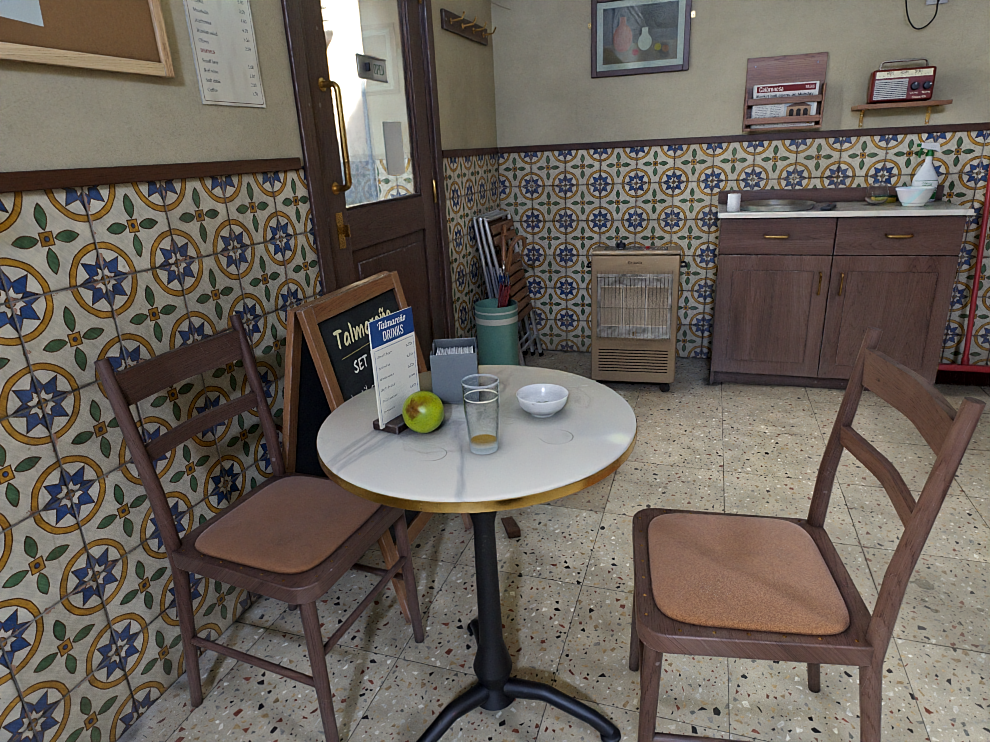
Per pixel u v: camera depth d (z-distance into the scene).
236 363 1.713
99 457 1.337
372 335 1.087
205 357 1.454
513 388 1.334
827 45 3.008
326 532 1.347
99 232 1.305
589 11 3.276
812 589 1.106
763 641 1.018
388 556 1.671
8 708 1.187
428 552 2.032
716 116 3.253
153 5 1.372
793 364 3.117
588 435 1.103
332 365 1.589
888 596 0.961
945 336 3.258
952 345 3.262
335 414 1.247
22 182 1.142
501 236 3.297
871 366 1.159
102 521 1.353
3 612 1.168
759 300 3.064
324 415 1.805
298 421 1.674
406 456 1.060
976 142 2.952
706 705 1.435
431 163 2.814
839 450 1.244
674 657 1.572
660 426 2.840
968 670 1.492
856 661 1.004
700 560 1.196
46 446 1.226
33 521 1.211
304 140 1.913
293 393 1.605
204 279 1.586
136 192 1.383
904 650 1.558
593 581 1.859
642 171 3.453
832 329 3.008
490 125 3.523
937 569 1.836
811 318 3.021
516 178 3.681
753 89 3.113
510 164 3.665
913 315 2.878
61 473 1.259
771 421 2.833
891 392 1.096
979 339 3.215
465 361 1.239
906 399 1.051
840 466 2.425
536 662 1.578
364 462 1.047
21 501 1.187
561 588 1.837
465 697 1.367
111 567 1.381
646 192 3.482
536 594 1.817
